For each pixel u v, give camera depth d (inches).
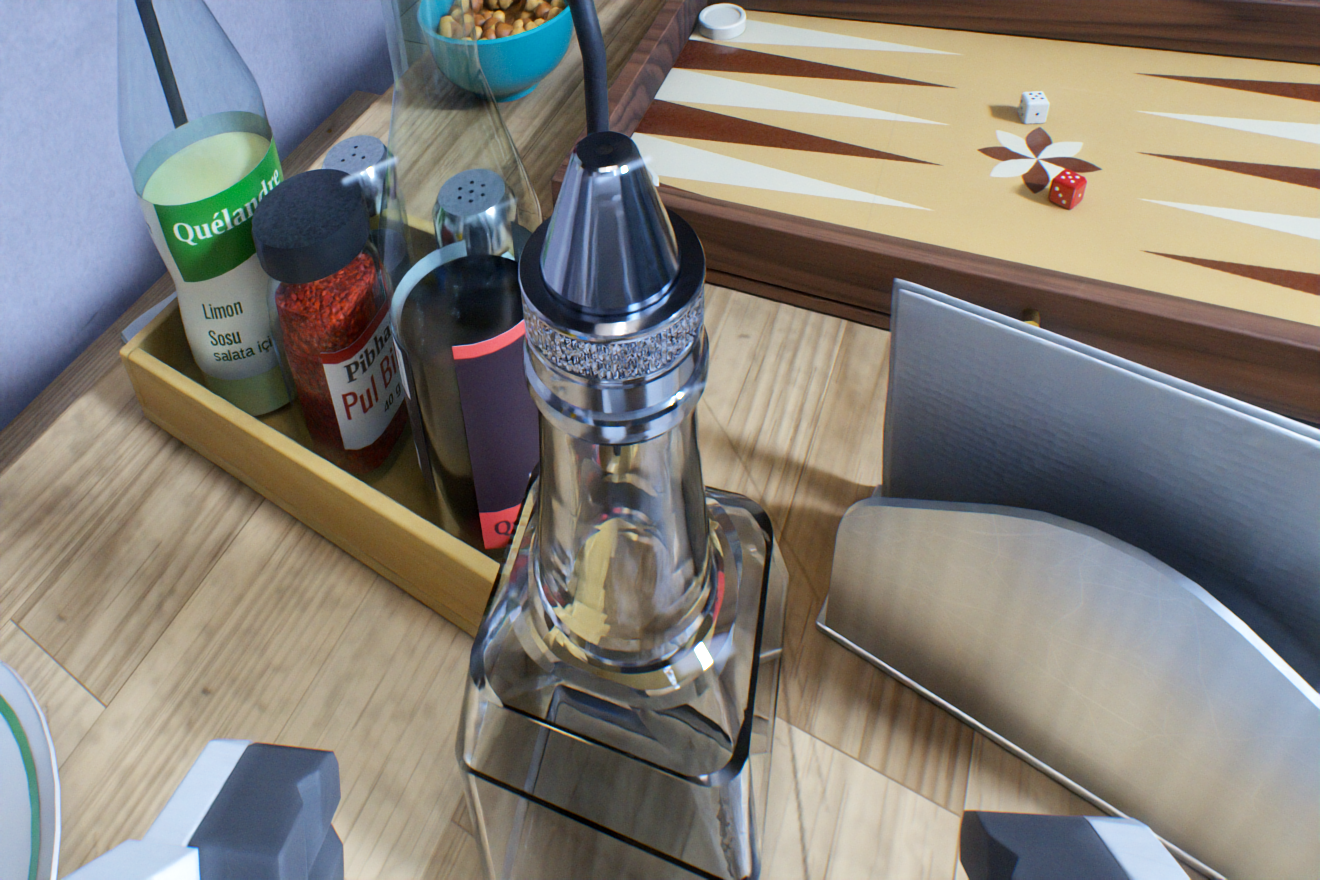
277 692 11.99
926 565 9.57
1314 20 16.77
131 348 15.55
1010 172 16.45
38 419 35.62
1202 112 16.68
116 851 3.15
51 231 36.75
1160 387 7.44
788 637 11.26
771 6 22.44
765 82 20.21
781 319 15.24
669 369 5.77
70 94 36.42
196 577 13.58
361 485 12.39
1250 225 14.44
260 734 11.61
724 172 18.05
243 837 3.20
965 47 19.75
